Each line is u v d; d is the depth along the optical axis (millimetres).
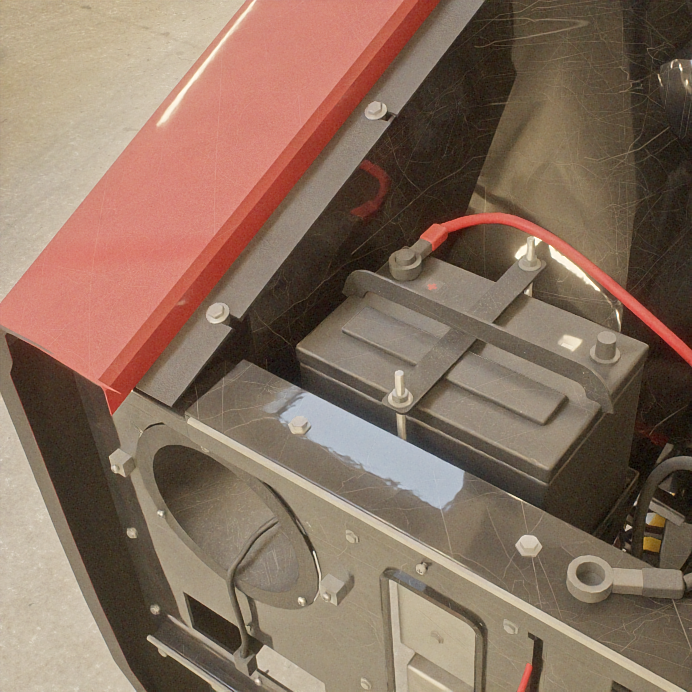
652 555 1664
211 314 984
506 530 837
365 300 1077
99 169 3320
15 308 999
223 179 1021
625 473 1119
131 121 3498
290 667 2103
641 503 1049
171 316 976
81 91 3646
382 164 1082
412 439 1010
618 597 790
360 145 1055
